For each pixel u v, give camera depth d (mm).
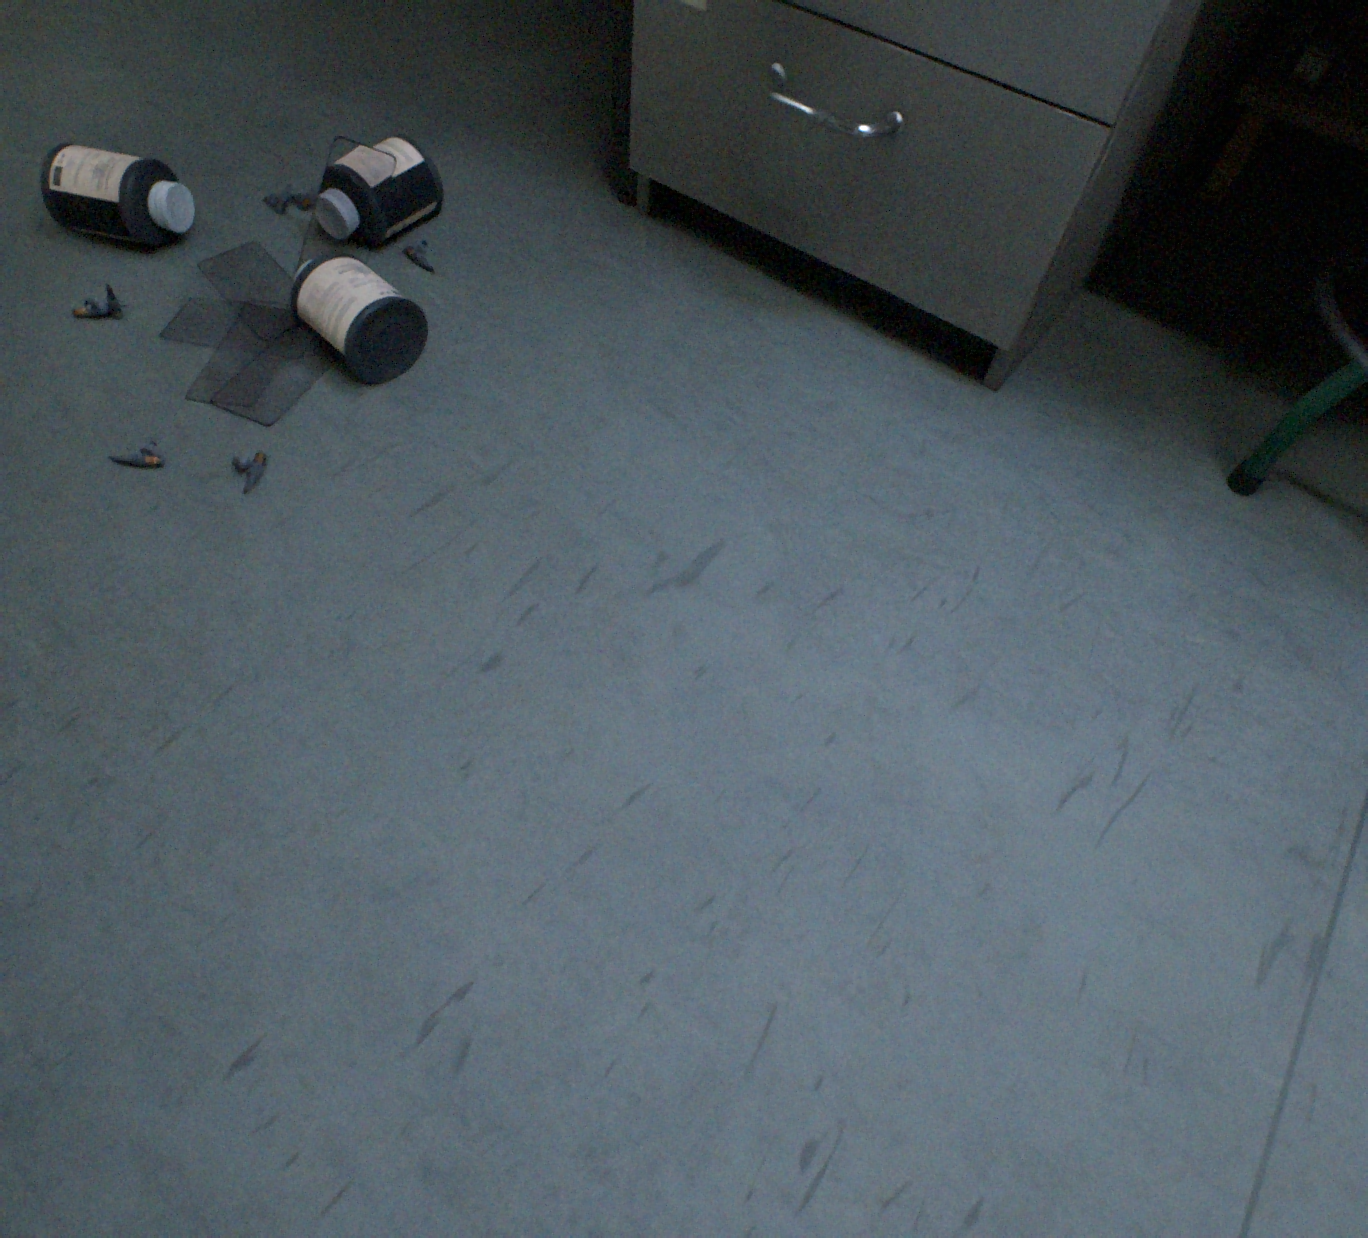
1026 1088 544
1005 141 744
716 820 631
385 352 847
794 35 798
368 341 825
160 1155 490
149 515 753
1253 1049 566
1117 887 623
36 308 898
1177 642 754
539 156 1138
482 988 554
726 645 719
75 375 845
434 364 890
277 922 568
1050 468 868
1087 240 882
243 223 1008
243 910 571
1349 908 627
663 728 671
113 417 816
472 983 556
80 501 756
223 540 743
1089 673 729
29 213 991
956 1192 509
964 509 827
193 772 622
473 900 586
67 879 573
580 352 917
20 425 802
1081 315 1022
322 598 716
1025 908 610
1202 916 615
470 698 674
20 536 730
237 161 1083
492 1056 532
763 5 798
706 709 683
